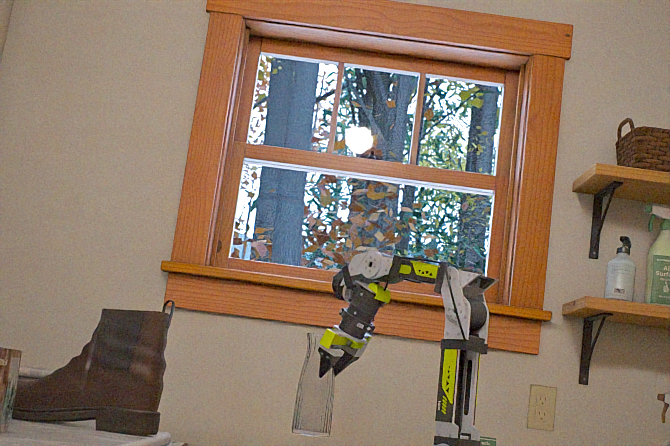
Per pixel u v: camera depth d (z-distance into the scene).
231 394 2.519
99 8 2.701
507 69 2.818
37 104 2.646
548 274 2.597
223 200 2.669
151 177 2.617
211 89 2.646
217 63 2.659
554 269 2.600
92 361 1.470
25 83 2.656
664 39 2.726
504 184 2.714
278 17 2.685
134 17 2.698
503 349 2.541
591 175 2.456
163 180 2.617
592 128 2.674
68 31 2.686
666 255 2.473
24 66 2.665
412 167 2.716
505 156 2.771
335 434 2.507
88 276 2.565
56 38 2.682
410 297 2.531
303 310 2.546
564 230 2.620
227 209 2.681
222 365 2.532
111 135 2.636
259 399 2.518
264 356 2.539
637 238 2.621
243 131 2.765
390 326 2.544
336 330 1.902
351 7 2.696
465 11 2.702
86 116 2.644
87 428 1.449
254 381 2.526
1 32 2.637
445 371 1.710
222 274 2.530
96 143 2.631
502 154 2.772
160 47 2.684
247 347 2.542
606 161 2.658
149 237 2.588
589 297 2.367
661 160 2.456
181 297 2.544
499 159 2.769
